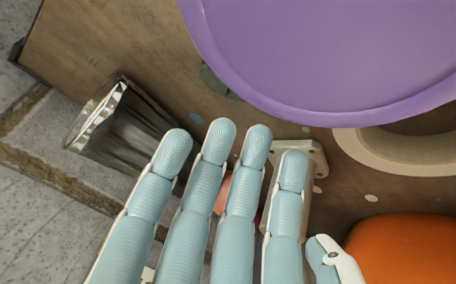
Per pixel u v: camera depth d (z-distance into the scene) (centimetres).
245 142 13.7
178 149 10.7
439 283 22.7
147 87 25.8
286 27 8.5
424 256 24.9
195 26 9.2
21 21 30.8
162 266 9.5
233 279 9.9
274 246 11.7
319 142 24.9
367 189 29.0
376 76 9.0
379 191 28.7
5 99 28.4
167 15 18.7
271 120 24.4
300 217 12.8
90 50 23.9
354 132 19.0
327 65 9.2
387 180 26.7
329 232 42.1
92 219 32.1
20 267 27.0
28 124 29.3
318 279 10.2
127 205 10.1
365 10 7.4
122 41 21.9
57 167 30.5
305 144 24.7
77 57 25.3
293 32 8.6
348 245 31.9
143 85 25.8
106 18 20.4
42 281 28.0
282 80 10.2
